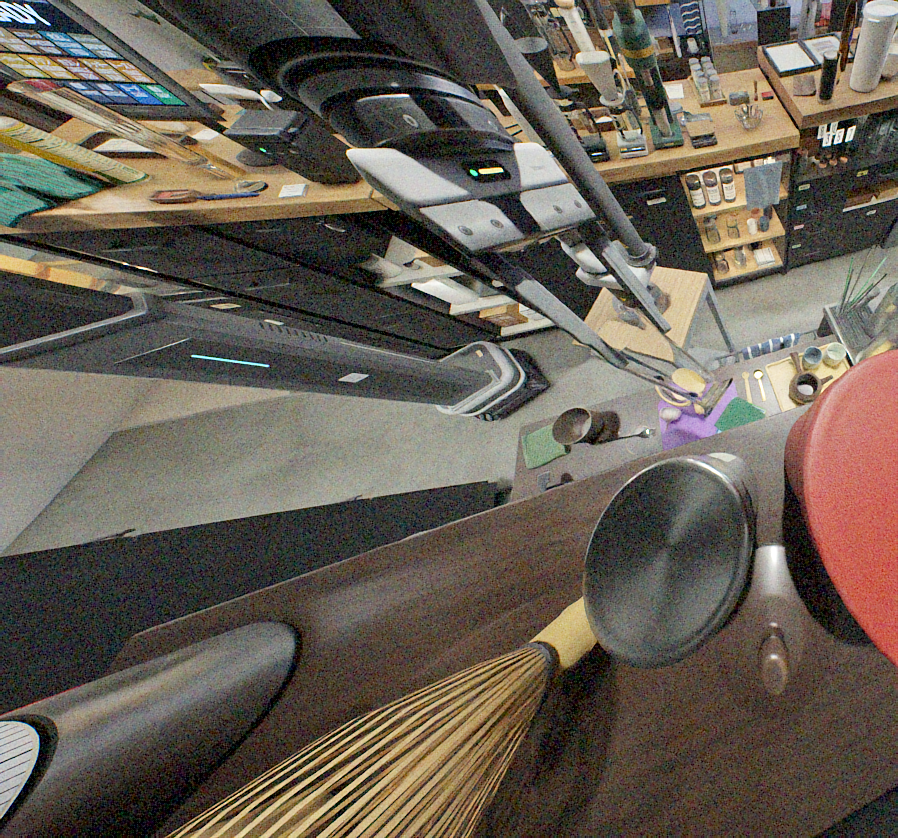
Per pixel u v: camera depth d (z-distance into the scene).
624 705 0.116
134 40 1.929
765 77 1.214
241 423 1.465
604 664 0.121
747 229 1.514
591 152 0.934
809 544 0.137
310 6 0.086
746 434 0.161
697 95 1.122
